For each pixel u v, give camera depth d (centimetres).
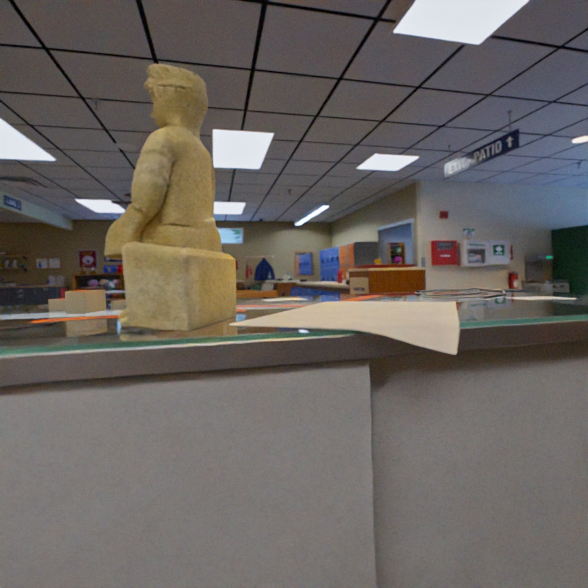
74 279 795.5
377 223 685.9
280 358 30.2
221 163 439.2
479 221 562.8
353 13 190.9
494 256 553.3
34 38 204.3
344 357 31.5
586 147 408.6
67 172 460.7
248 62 232.8
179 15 189.6
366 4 184.7
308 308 51.9
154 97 36.2
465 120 329.2
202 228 37.3
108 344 27.3
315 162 445.2
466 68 244.8
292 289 475.6
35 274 805.3
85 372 26.9
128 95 271.2
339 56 228.5
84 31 199.9
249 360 29.7
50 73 239.9
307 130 346.5
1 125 316.9
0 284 749.6
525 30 207.0
